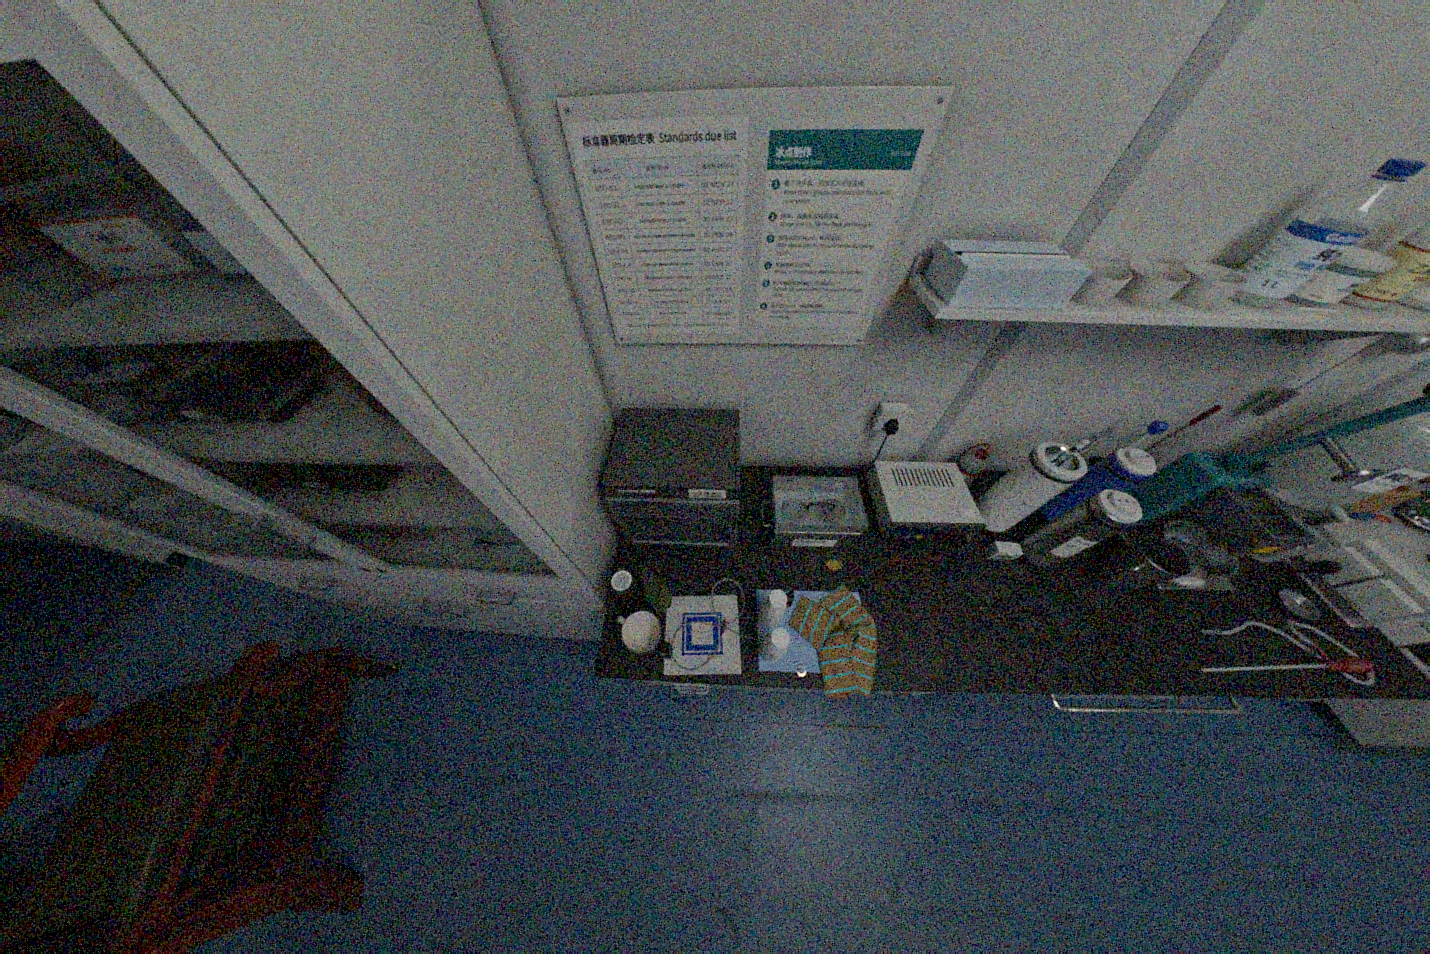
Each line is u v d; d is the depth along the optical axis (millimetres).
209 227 245
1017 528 1087
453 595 1103
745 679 865
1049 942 1031
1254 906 1047
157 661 1618
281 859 962
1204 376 864
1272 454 782
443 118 404
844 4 439
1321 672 806
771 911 1104
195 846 871
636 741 1408
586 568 913
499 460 545
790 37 466
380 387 374
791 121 529
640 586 898
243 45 227
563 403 765
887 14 443
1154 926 1037
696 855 1194
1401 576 805
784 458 1244
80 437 484
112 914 686
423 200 384
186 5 199
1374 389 855
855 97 502
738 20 456
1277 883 1073
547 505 703
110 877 827
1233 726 1338
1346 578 869
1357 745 1211
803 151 558
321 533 759
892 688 839
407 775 1346
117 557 1984
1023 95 494
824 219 637
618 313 814
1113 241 638
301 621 1730
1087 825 1190
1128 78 470
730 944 1062
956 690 829
